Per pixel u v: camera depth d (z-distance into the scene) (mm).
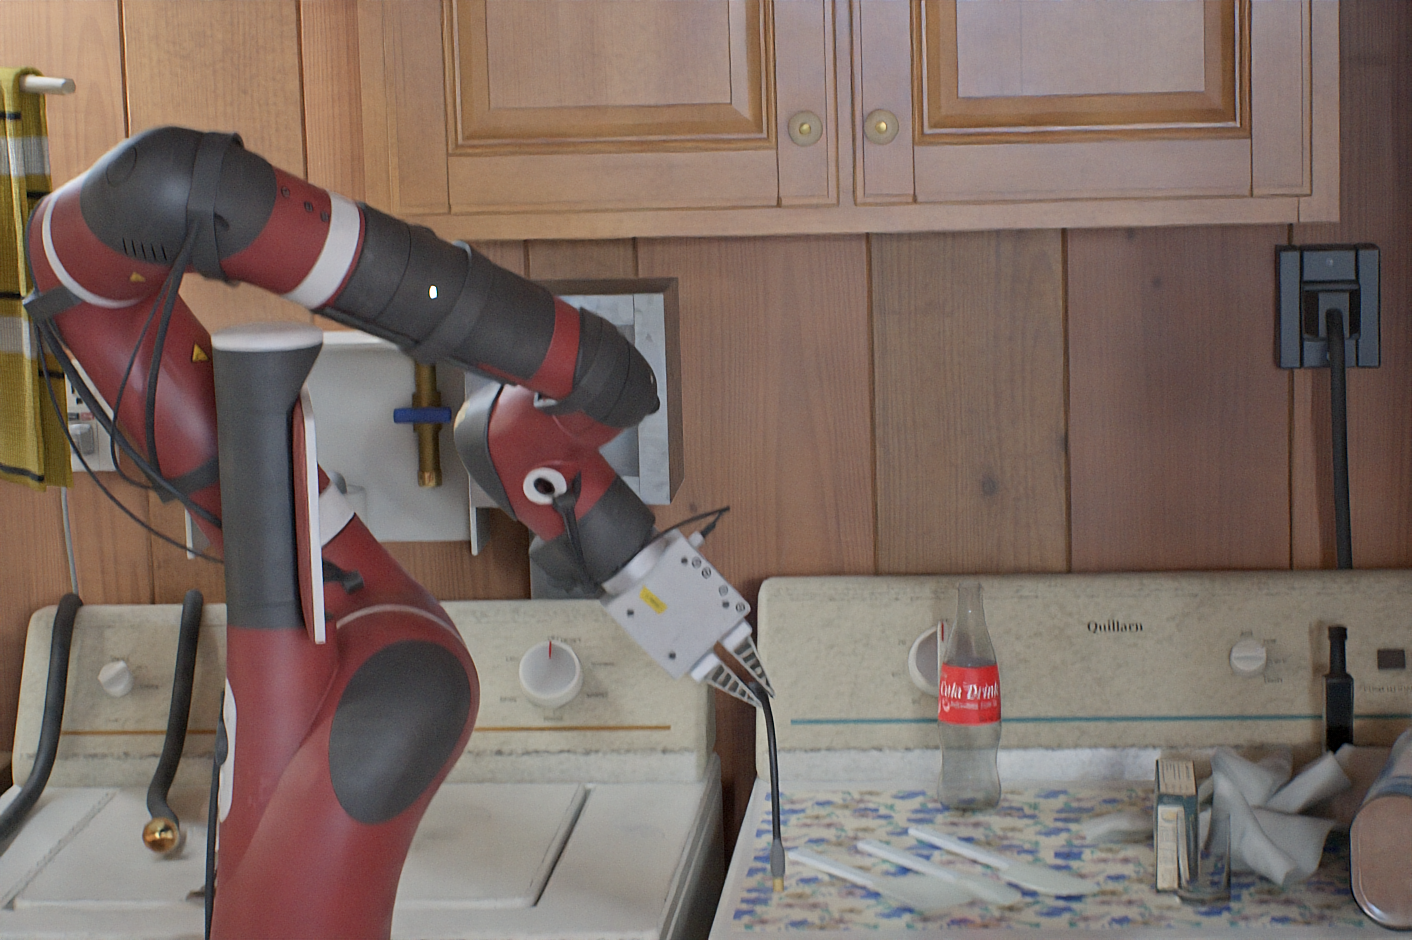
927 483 3757
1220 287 3700
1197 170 3364
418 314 2790
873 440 3769
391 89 3421
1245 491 3731
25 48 3765
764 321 3745
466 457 3000
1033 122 3379
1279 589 3520
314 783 2676
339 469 3801
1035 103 3372
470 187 3425
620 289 3642
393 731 2676
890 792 3443
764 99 3398
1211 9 3345
